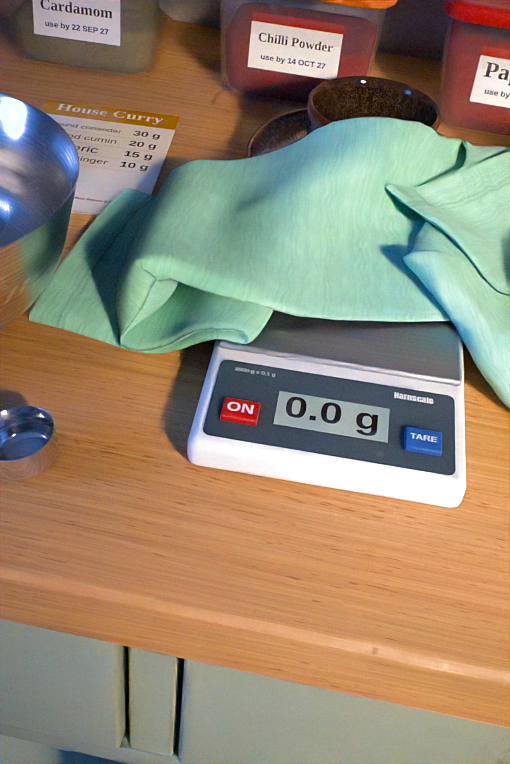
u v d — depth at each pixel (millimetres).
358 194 579
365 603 416
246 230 551
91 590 412
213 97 760
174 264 505
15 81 753
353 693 423
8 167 561
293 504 455
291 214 556
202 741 519
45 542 427
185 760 537
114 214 616
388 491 451
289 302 509
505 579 432
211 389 477
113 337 528
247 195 589
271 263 526
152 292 512
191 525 441
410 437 457
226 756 525
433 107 642
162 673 489
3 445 466
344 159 584
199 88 769
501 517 459
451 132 747
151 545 431
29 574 415
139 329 526
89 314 541
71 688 507
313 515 451
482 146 667
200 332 505
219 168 622
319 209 563
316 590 419
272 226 548
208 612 408
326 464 448
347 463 448
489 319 508
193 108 743
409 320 517
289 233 545
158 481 459
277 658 416
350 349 500
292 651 410
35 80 757
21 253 448
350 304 521
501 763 475
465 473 452
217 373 486
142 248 517
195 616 408
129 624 421
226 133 718
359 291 530
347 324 515
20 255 448
